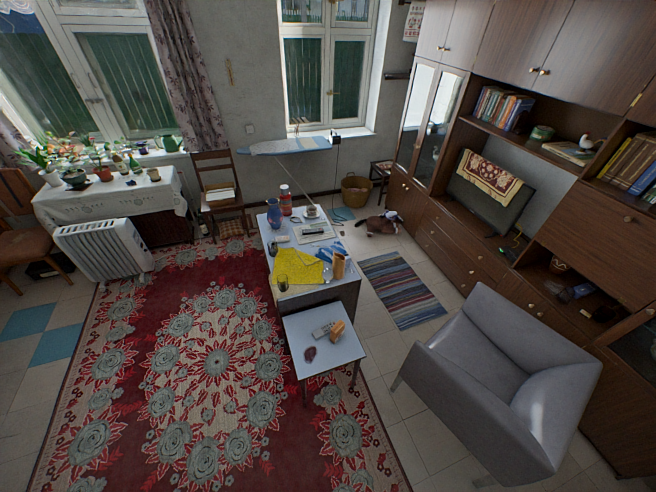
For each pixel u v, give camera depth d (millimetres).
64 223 2264
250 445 1610
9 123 2092
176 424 1673
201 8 2090
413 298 2459
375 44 2886
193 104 2433
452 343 1635
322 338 1559
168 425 1668
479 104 2021
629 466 1471
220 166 2742
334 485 1493
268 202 1911
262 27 2294
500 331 1583
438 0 2005
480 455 1324
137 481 1473
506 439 1131
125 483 1465
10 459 1524
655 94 1101
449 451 1632
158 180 2373
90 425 1652
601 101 1262
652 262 1214
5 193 2173
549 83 1445
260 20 2259
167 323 2177
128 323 2163
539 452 1057
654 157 1226
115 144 2611
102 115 2432
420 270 2728
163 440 1611
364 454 1600
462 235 2280
